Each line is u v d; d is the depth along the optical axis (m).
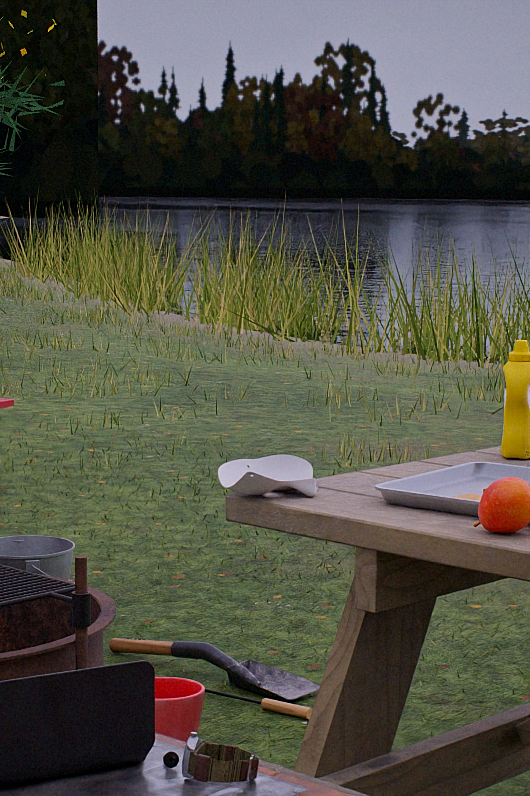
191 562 5.385
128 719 1.606
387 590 2.364
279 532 5.871
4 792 1.559
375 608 2.351
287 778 1.600
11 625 4.243
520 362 2.837
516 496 2.215
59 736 1.574
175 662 4.349
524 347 2.843
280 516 2.443
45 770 1.572
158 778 1.598
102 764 1.602
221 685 4.156
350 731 2.397
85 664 3.634
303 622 4.706
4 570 3.896
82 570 3.605
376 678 2.426
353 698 2.395
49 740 1.570
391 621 2.438
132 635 4.600
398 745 3.728
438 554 2.249
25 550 4.690
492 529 2.244
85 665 3.634
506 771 2.607
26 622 4.224
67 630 4.141
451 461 2.822
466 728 2.569
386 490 2.432
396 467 2.761
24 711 1.554
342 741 2.387
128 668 1.599
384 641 2.431
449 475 2.598
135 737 1.612
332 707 2.373
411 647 2.476
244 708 3.979
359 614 2.400
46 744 1.569
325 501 2.471
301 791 1.566
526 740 2.593
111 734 1.599
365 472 2.718
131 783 1.584
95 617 3.998
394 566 2.370
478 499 2.438
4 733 1.548
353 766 2.402
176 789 1.569
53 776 1.584
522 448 2.826
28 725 1.558
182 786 1.577
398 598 2.383
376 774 2.385
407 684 2.478
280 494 2.522
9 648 4.254
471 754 2.539
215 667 4.307
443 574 2.450
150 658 4.383
